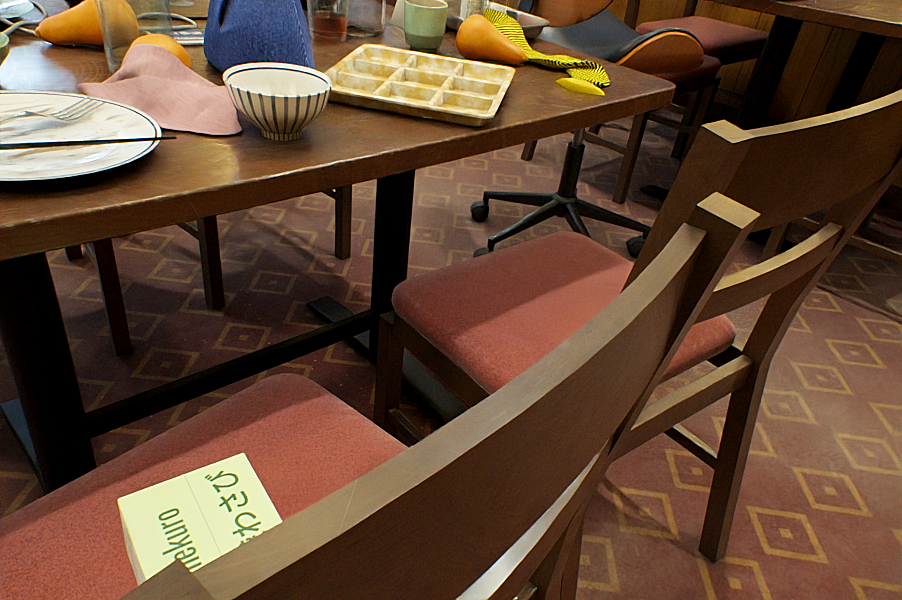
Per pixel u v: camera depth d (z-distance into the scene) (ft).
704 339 3.492
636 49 5.445
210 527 1.990
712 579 4.096
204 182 2.300
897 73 9.278
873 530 4.549
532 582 2.382
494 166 8.966
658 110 11.558
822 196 2.498
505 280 3.725
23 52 3.124
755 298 2.761
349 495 0.831
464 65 3.603
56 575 2.104
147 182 2.255
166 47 2.789
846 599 4.108
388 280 4.871
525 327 3.374
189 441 2.568
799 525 4.505
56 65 3.047
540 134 3.249
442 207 7.820
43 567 2.123
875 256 7.765
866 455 5.114
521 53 3.838
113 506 2.311
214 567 0.740
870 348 6.261
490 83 3.366
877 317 6.708
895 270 7.530
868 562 4.340
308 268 6.457
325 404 2.808
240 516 2.028
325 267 6.502
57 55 3.152
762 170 2.192
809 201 2.458
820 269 3.246
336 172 2.571
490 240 6.595
